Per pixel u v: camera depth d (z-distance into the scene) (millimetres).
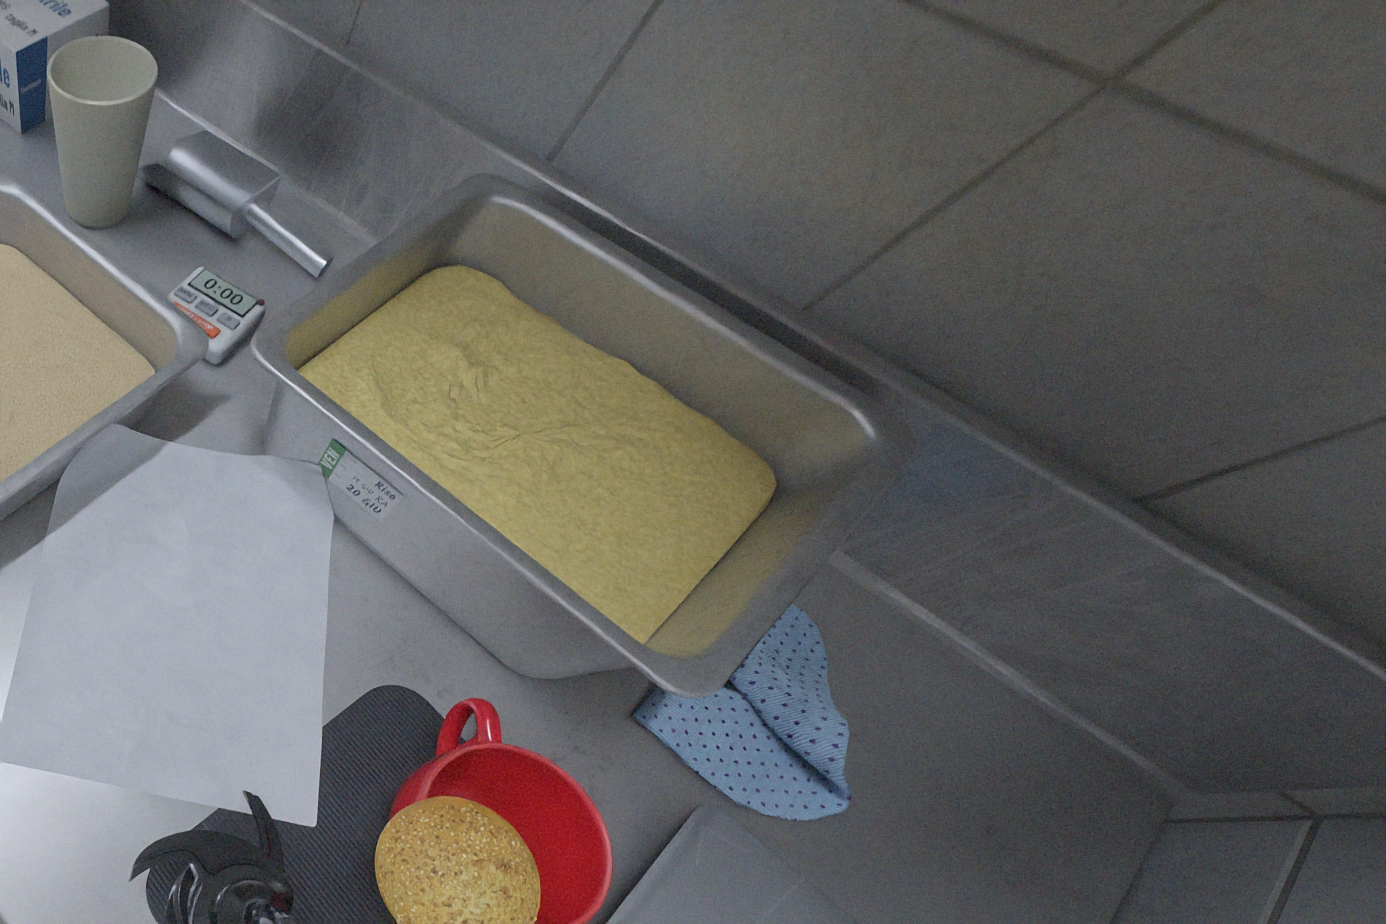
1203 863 376
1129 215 289
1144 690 357
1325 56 239
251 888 281
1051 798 371
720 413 398
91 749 384
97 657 406
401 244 402
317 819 366
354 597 421
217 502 447
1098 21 267
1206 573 316
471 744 318
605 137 408
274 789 372
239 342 492
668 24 358
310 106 510
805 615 409
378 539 413
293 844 361
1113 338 311
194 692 397
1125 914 383
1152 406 315
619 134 402
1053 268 312
